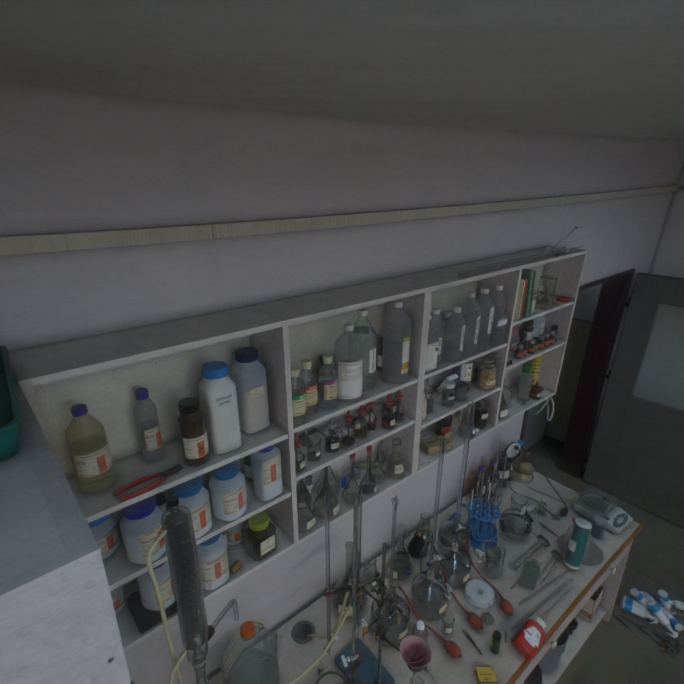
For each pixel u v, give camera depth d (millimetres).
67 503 598
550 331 2485
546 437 4668
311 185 1424
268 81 776
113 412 1250
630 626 2856
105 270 1129
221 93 916
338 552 2141
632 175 2861
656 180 3114
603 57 625
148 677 1639
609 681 2570
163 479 1207
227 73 717
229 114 1160
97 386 1201
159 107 1058
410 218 1721
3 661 504
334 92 882
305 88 840
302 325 1571
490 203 2009
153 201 1149
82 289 1111
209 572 1403
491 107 1115
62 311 1100
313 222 1447
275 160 1322
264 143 1284
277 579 1919
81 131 1016
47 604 513
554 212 2420
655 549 3403
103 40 553
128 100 1007
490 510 2363
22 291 1039
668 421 3458
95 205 1074
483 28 482
